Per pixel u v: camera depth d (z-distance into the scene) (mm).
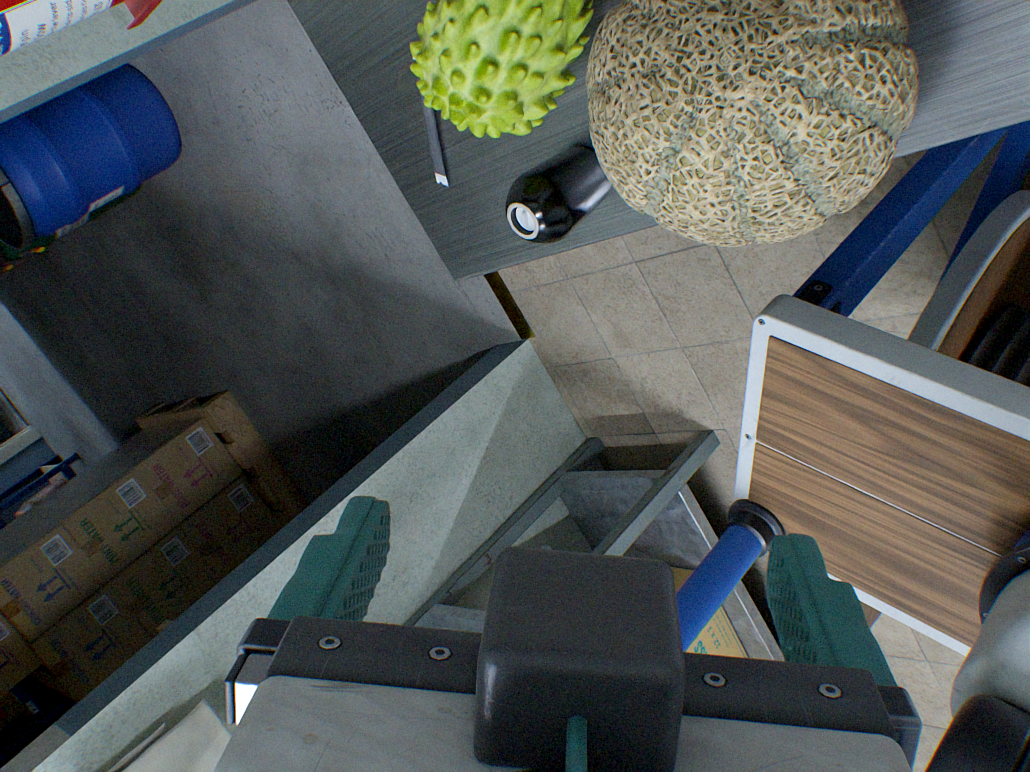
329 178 2530
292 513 3863
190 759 1745
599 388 2310
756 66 427
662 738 158
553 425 2400
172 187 3116
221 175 2875
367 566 256
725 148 442
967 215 1498
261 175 2734
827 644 226
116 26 1872
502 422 2312
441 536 2189
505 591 172
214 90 2641
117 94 2759
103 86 2761
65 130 2663
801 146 439
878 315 1702
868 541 775
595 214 726
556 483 2329
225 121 2694
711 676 189
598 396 2330
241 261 3102
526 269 2234
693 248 1883
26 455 6083
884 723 179
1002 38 482
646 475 2120
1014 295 1135
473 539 2237
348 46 796
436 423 2207
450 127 773
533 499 2301
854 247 800
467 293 2431
